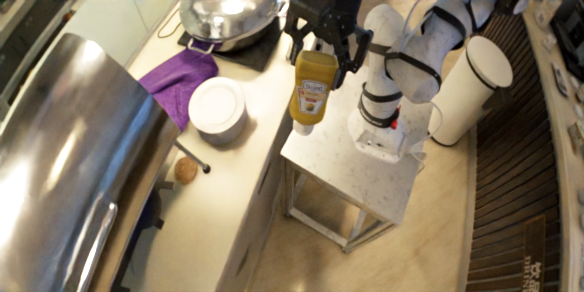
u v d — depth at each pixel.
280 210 1.559
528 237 0.871
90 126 0.353
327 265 1.431
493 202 1.258
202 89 0.791
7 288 0.208
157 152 0.476
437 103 1.658
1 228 0.227
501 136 1.349
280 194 1.418
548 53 1.046
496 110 1.464
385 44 0.571
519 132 1.173
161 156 0.491
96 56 0.373
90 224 0.344
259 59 0.926
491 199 1.286
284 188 1.106
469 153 1.764
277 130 0.836
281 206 1.569
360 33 0.352
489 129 1.513
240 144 0.805
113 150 0.384
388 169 0.826
